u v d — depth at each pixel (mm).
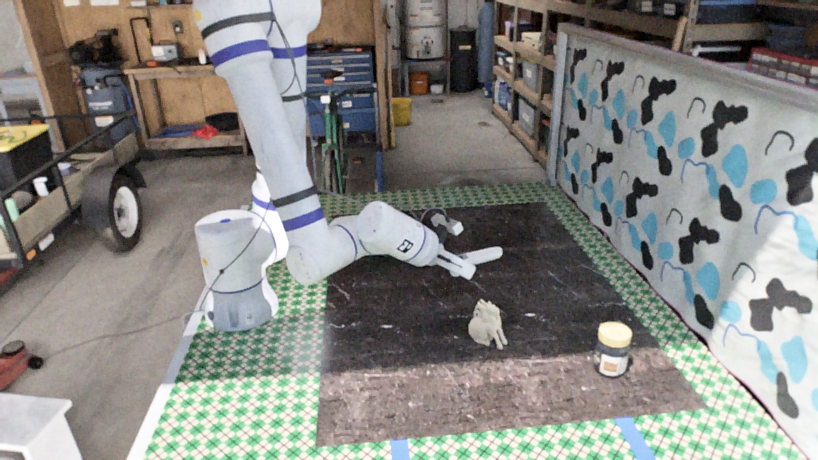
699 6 2746
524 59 5298
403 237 1240
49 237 2984
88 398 2387
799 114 1014
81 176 3342
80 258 3588
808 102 952
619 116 1753
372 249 1286
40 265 3508
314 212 1218
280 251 1507
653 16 2936
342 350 1380
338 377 1289
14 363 2497
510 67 5863
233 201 4391
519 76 5841
